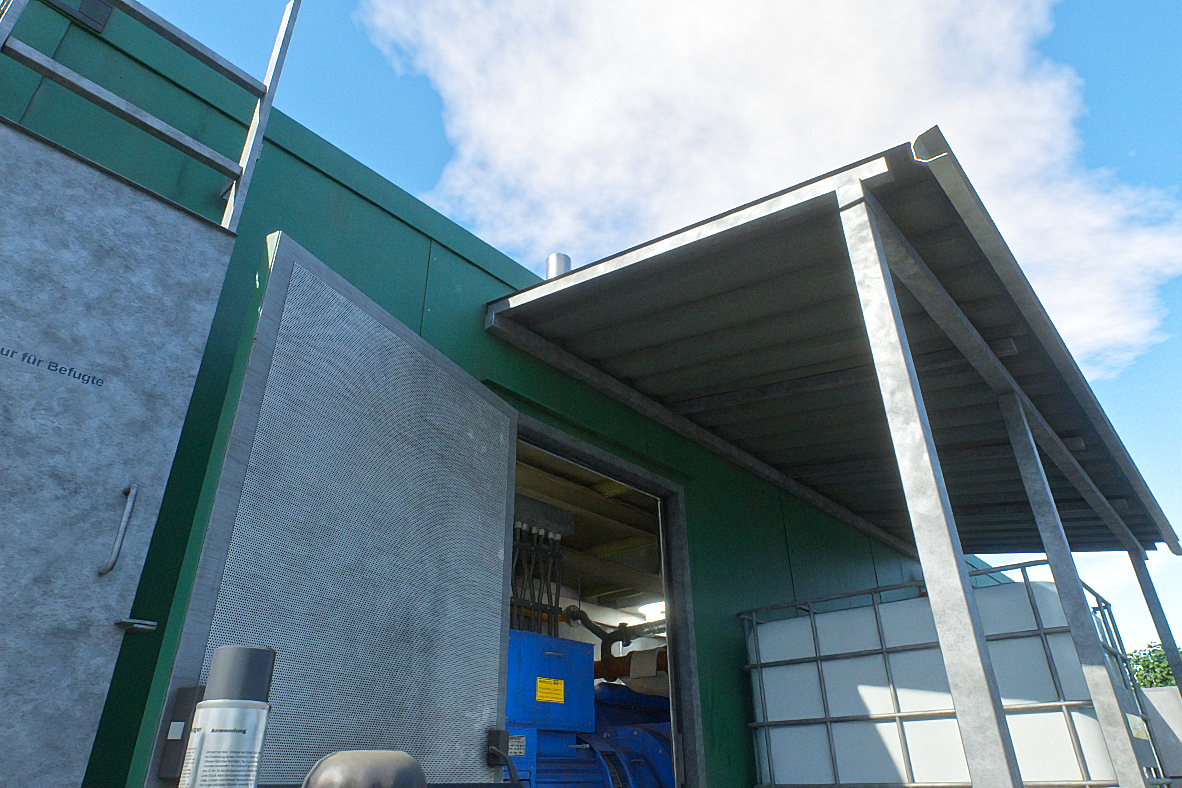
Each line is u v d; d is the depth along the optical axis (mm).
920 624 2521
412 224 2372
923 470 1336
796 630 2809
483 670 1880
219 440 1356
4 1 1620
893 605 2615
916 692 2455
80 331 1298
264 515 1375
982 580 6348
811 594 3719
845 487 4082
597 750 3997
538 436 2552
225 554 1283
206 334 1474
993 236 1760
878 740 2480
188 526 1557
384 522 1669
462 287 2470
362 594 1557
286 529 1414
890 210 1822
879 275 1541
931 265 2019
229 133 1963
